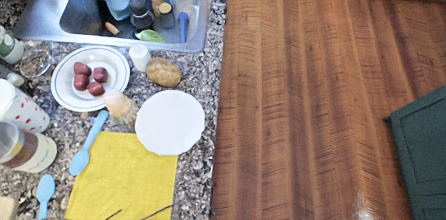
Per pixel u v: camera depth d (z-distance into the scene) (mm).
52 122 557
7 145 406
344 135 1537
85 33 803
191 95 599
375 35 1892
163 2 910
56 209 482
